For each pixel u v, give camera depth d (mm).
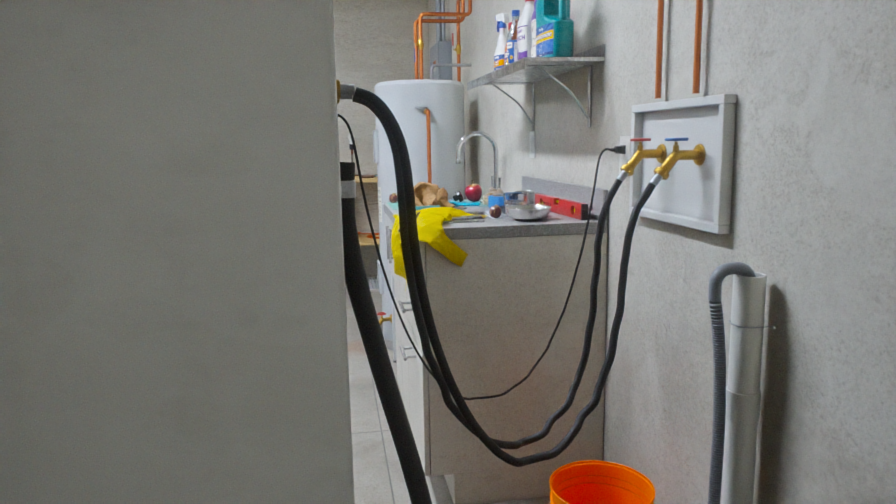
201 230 341
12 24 312
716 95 1416
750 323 1291
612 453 2125
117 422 349
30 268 330
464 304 2034
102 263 336
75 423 346
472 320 2046
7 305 331
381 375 487
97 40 319
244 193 342
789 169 1244
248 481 366
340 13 5370
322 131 343
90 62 320
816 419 1203
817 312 1188
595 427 2174
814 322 1197
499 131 3357
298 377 362
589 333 1725
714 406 1332
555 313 2088
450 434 2093
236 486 365
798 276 1233
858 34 1069
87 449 349
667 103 1622
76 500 352
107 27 319
